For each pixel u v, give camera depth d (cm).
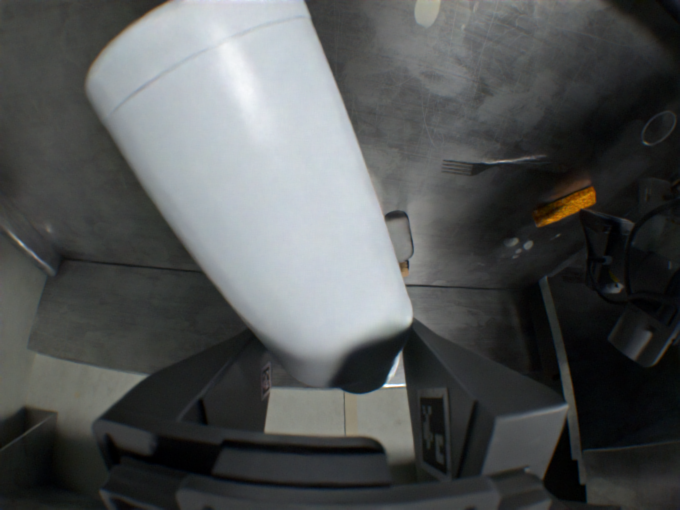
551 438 5.5
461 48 24.6
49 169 33.4
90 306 53.7
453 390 7.3
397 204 46.1
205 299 60.7
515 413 5.4
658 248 74.9
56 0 15.3
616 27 18.8
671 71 20.8
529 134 33.3
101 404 50.0
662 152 32.0
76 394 49.1
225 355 8.4
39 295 52.7
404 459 57.9
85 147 31.6
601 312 69.7
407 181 41.7
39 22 16.4
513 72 26.2
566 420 67.4
